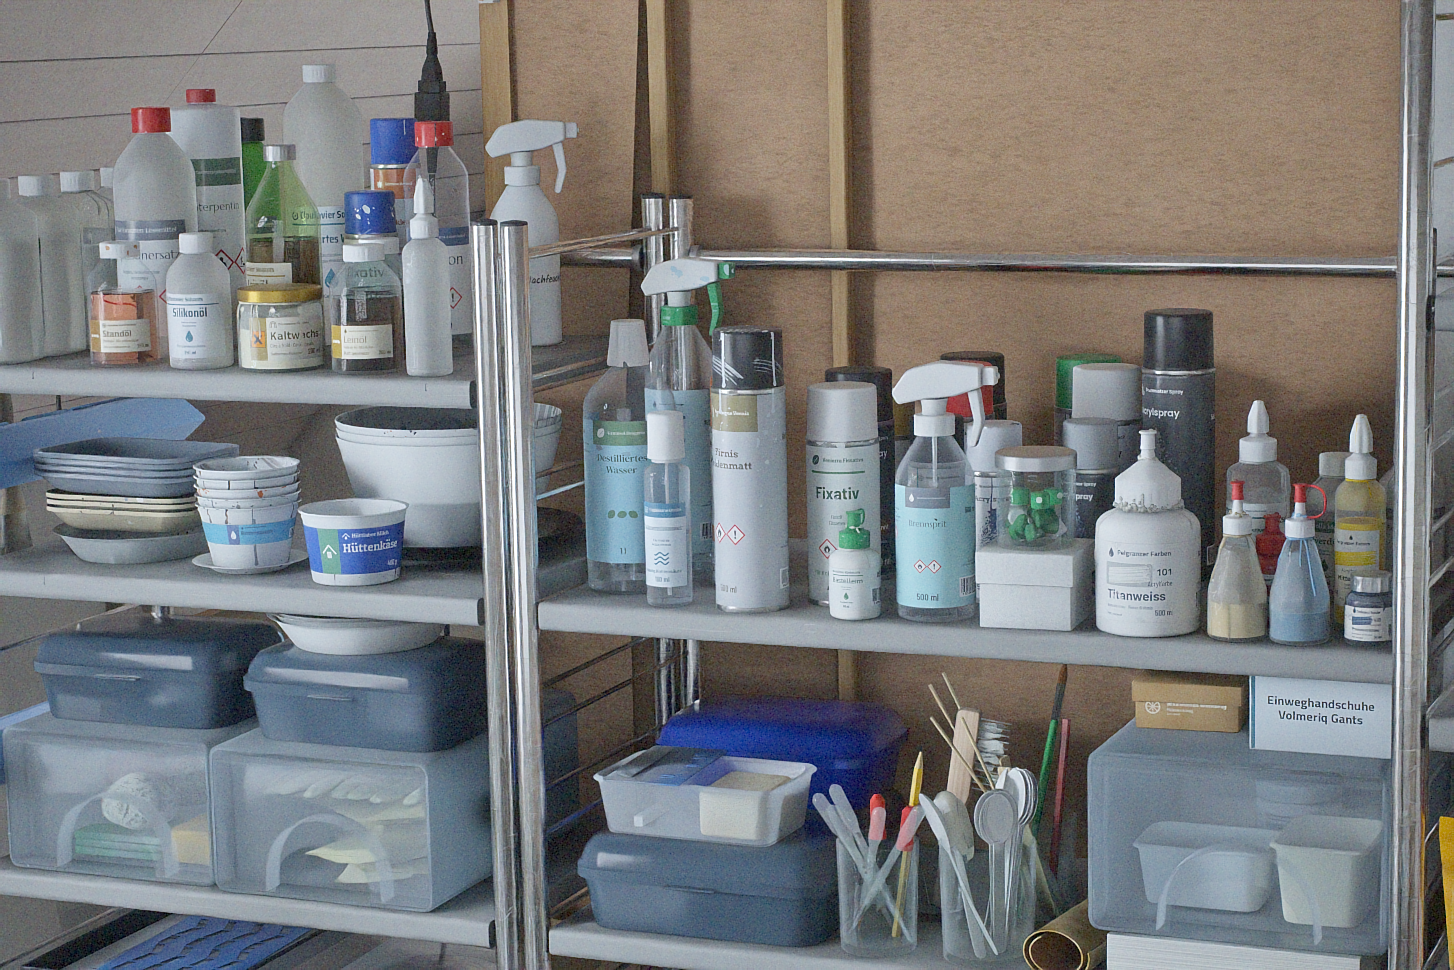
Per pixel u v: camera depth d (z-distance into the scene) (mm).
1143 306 2945
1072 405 2851
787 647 3146
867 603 2629
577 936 2779
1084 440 2676
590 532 2783
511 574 2750
